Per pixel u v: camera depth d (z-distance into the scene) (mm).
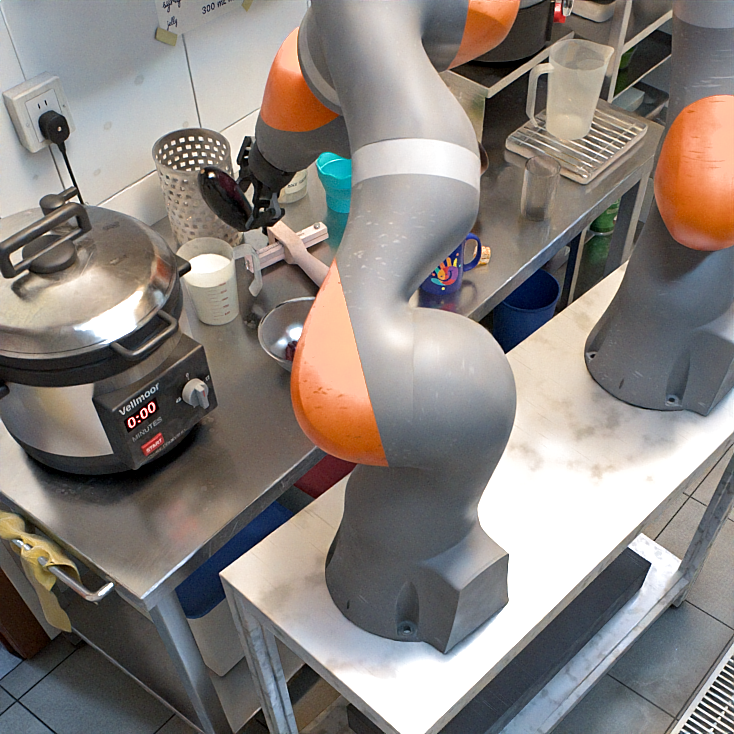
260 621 1295
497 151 1838
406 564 1130
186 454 1387
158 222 1678
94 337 1144
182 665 1516
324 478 1819
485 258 1641
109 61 1432
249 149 1456
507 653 1233
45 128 1360
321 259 1640
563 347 1547
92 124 1469
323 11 885
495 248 1676
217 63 1600
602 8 1934
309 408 939
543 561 1311
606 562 1355
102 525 1311
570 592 1291
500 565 1147
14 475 1353
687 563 2083
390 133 891
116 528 1309
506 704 1810
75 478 1354
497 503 1364
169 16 1471
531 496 1373
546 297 2385
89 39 1385
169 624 1403
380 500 1087
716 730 2077
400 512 1075
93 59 1408
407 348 905
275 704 1608
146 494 1344
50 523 1309
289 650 1947
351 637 1232
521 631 1247
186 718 1855
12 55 1305
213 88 1623
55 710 2035
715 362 1402
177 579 1295
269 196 1441
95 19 1375
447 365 907
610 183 1796
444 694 1192
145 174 1607
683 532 2368
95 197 1550
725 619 2231
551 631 1904
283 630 1235
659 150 1190
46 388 1183
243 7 1577
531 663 1861
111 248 1203
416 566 1130
